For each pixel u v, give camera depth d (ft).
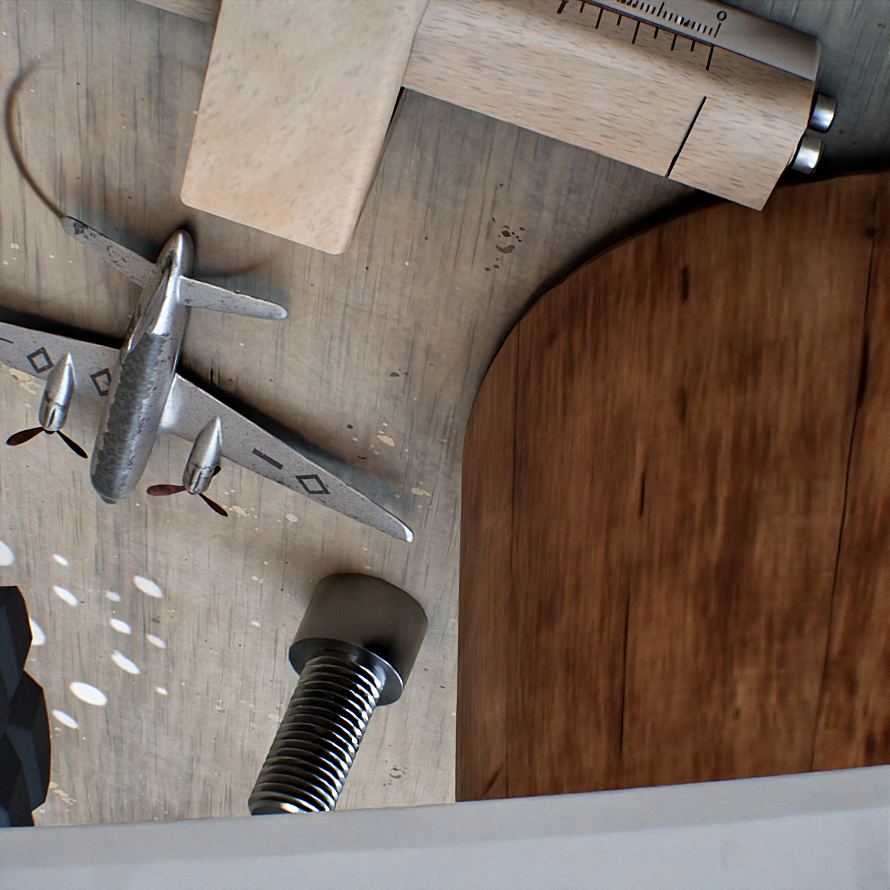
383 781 1.978
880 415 1.084
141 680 1.971
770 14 1.125
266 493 1.651
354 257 1.396
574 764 1.126
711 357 1.161
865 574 1.049
